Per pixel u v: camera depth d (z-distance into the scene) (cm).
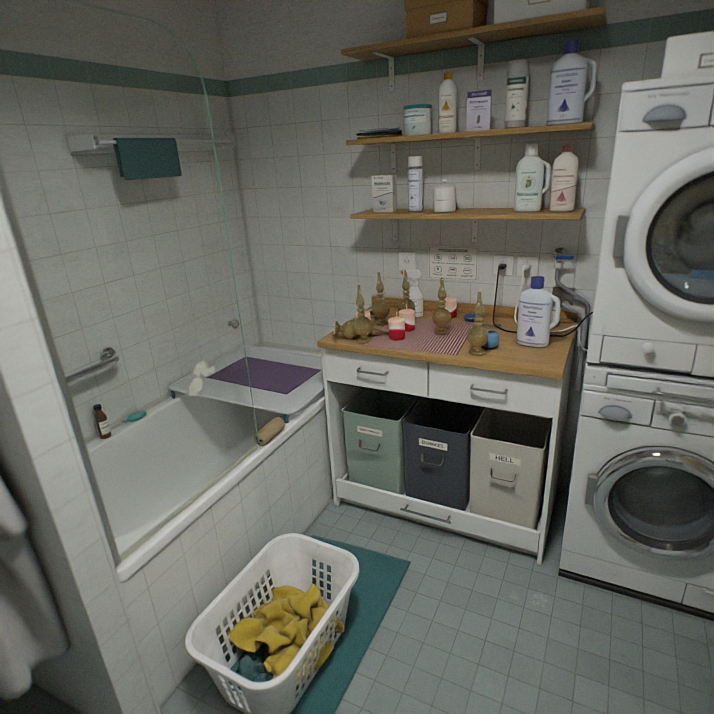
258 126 256.7
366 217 224.7
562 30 183.1
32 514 122.9
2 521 115.1
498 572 208.2
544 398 183.2
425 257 242.0
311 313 284.8
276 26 233.8
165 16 219.0
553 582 201.9
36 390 110.8
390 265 251.9
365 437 236.9
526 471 204.9
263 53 241.5
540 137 201.7
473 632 183.1
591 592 196.4
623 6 175.8
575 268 213.7
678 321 152.1
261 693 145.3
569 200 192.3
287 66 238.4
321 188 253.5
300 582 200.0
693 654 170.8
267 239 279.8
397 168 232.4
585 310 215.3
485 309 236.7
